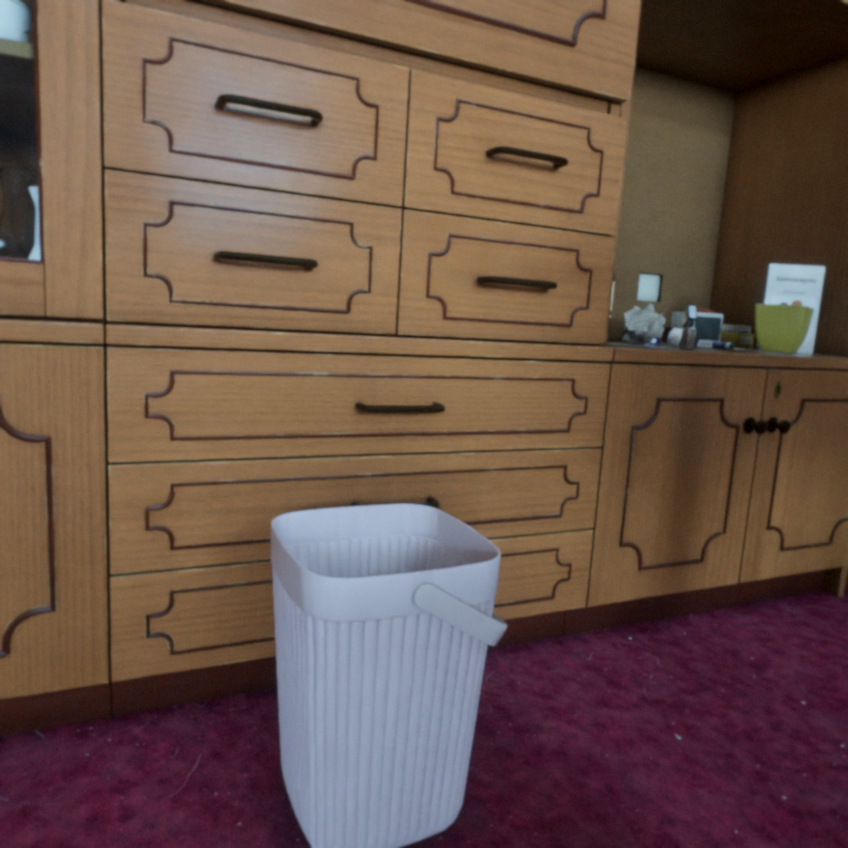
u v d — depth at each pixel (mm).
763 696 988
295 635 616
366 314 862
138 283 745
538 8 892
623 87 967
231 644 838
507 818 714
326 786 606
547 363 969
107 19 693
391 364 868
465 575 608
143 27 707
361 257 847
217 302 782
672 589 1154
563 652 1085
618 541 1084
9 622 731
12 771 740
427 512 789
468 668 638
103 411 736
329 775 603
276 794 729
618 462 1056
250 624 847
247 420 803
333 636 572
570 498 1025
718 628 1209
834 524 1314
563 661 1056
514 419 962
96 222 719
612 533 1076
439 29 840
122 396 741
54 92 684
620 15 945
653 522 1110
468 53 861
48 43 675
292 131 787
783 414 1199
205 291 776
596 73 945
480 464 950
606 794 760
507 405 953
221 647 833
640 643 1133
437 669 621
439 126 861
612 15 940
